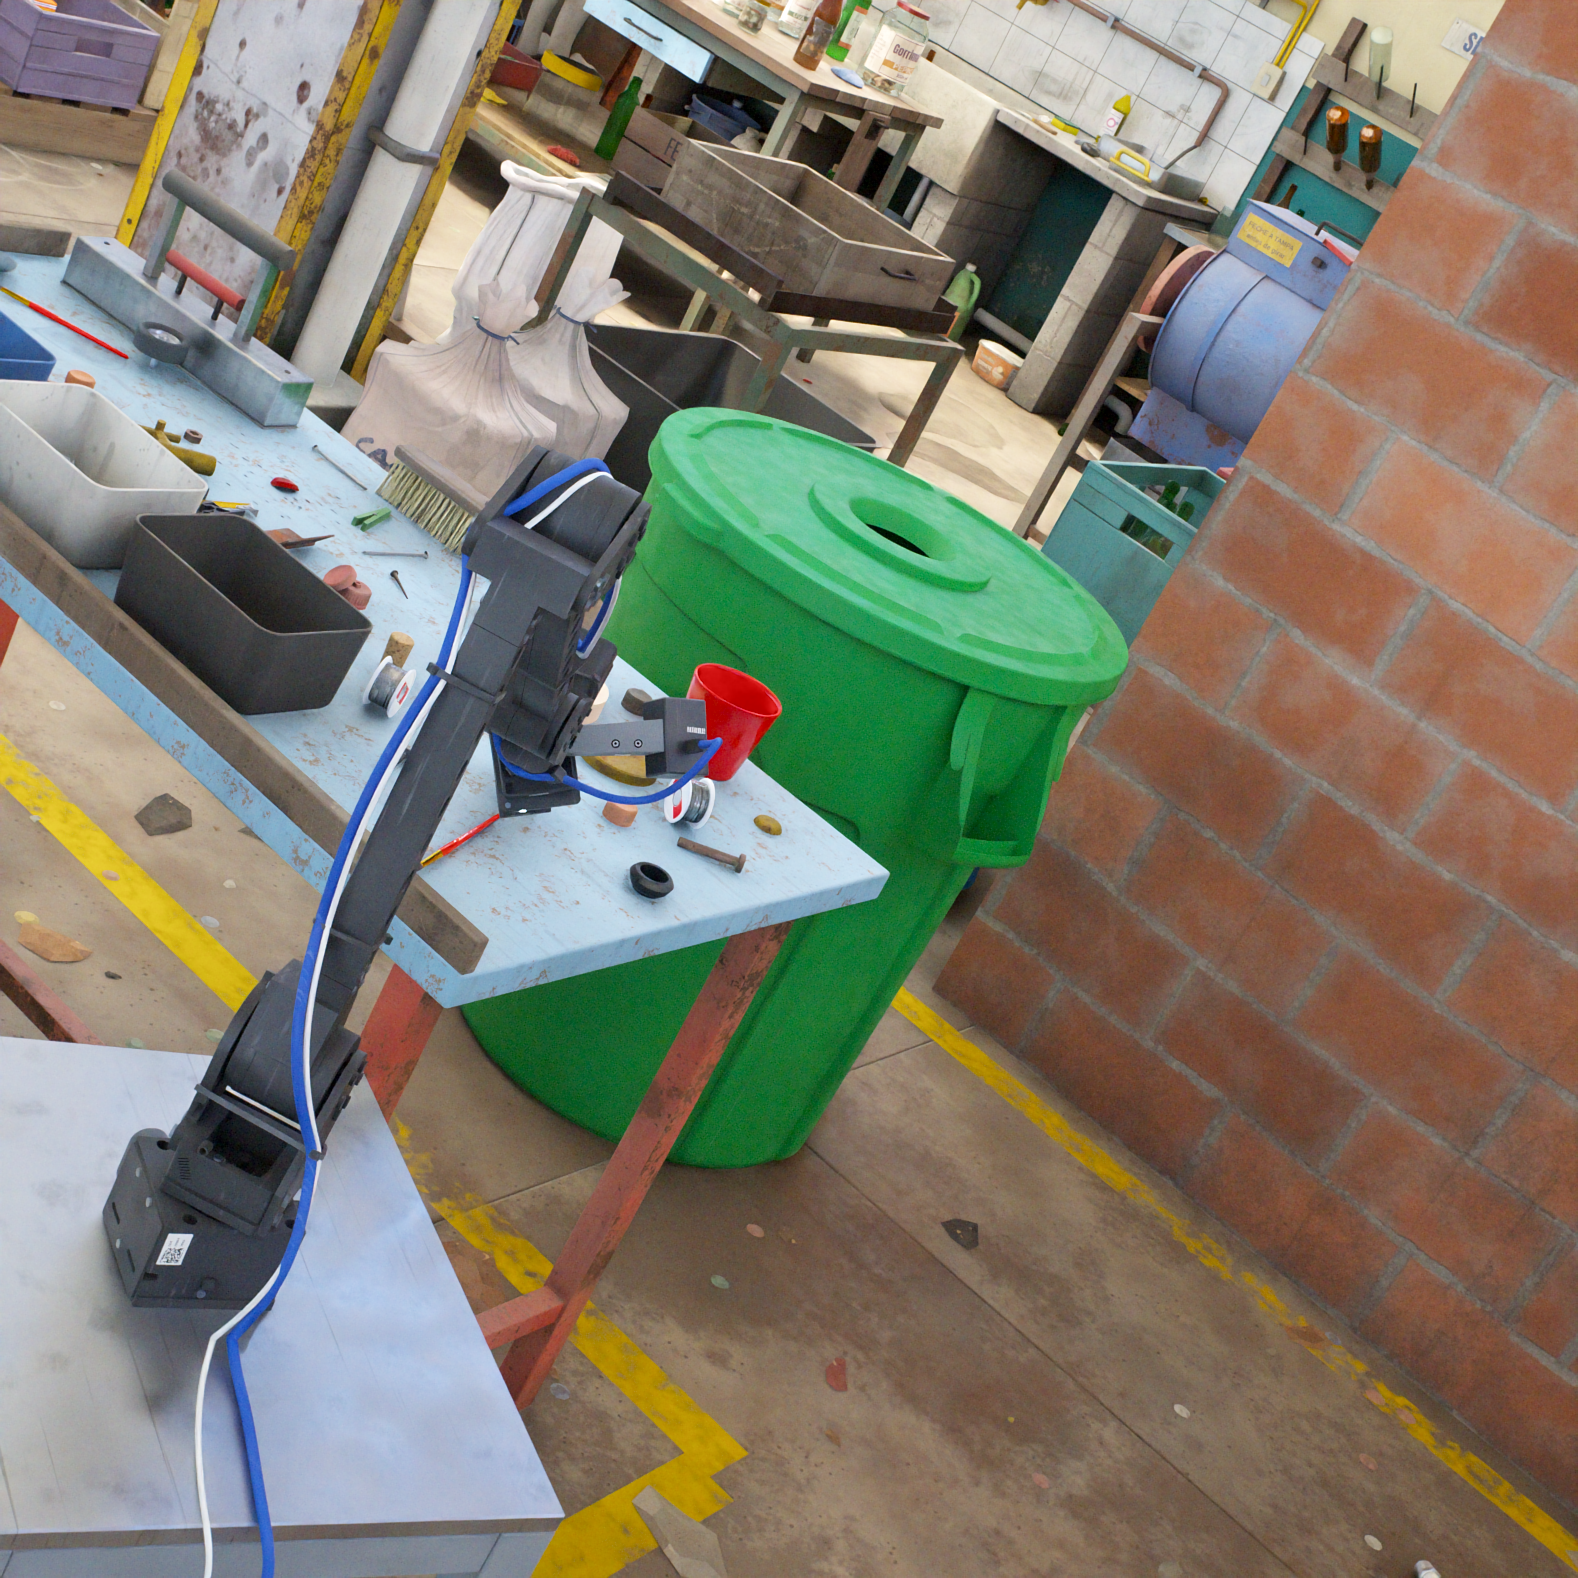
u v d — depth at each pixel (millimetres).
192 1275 1518
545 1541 1531
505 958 1930
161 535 2152
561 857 2124
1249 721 3717
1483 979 3552
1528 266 3420
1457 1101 3591
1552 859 3479
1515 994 3527
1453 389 3495
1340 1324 3723
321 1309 1587
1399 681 3580
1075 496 4621
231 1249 1519
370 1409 1527
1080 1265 3518
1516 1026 3531
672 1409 2810
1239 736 3729
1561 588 3436
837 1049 3264
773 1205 3283
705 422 3203
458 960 1874
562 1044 3192
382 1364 1568
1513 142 3416
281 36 4726
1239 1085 3783
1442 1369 3642
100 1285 1512
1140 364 8718
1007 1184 3626
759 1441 2834
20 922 3051
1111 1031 3899
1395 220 3519
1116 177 8031
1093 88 8710
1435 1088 3607
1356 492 3590
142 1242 1507
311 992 1477
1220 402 6265
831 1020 3203
